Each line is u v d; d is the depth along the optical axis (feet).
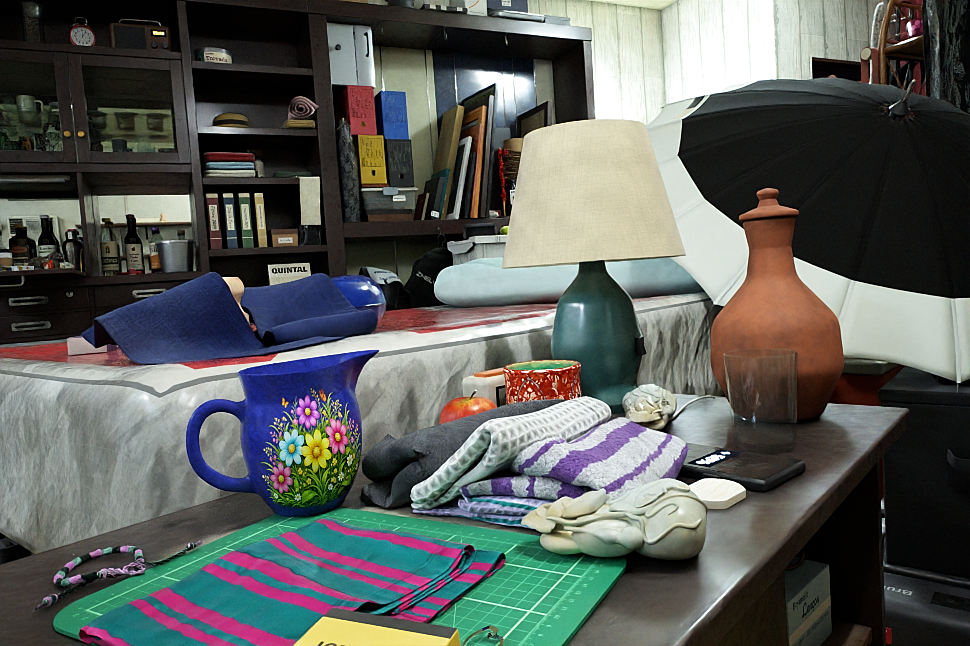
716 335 2.633
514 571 1.394
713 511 1.685
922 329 4.617
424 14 11.934
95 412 2.259
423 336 3.014
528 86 14.200
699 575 1.343
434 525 1.690
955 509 4.590
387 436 1.978
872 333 4.654
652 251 2.708
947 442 4.585
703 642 1.161
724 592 1.266
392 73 12.970
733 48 13.839
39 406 2.638
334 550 1.498
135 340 2.851
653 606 1.232
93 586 1.491
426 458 1.770
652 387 2.691
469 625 1.188
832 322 2.480
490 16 12.581
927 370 4.567
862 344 4.648
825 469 1.956
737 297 2.622
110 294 10.026
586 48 13.361
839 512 2.769
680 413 2.833
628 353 2.912
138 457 2.048
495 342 3.261
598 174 2.724
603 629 1.165
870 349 4.639
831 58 13.580
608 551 1.391
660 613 1.206
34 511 2.800
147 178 10.671
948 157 5.117
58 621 1.311
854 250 4.812
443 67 13.400
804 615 2.516
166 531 1.815
